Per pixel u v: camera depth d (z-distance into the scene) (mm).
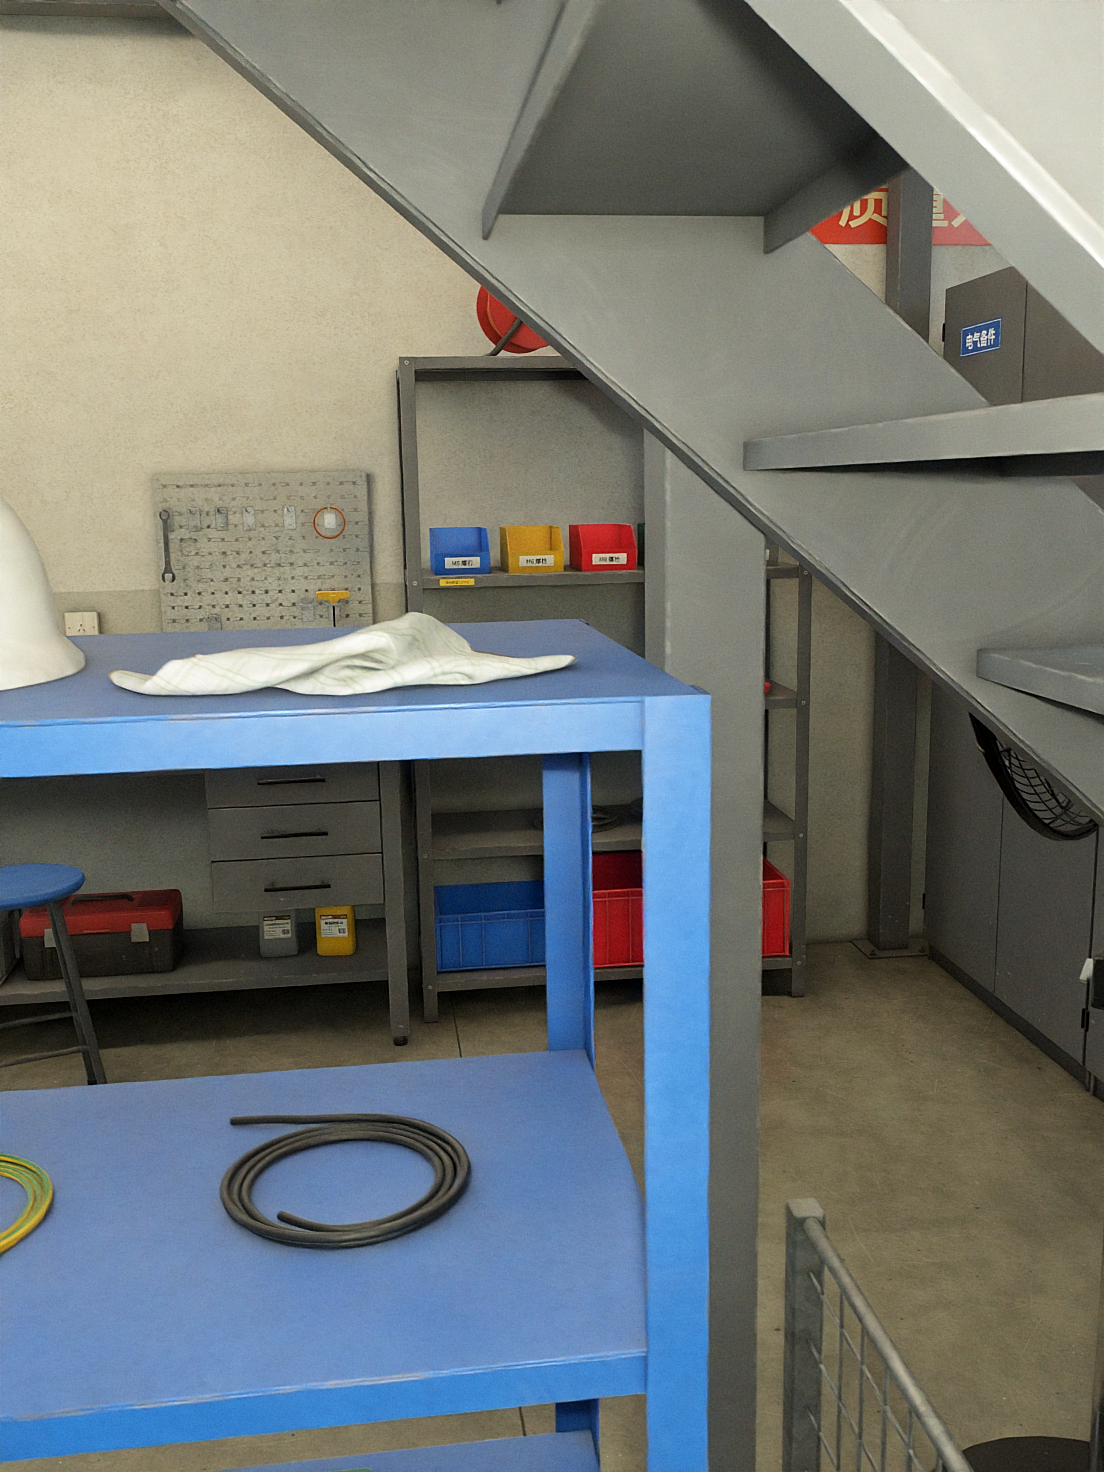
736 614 1283
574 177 962
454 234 1085
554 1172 1019
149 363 3720
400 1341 820
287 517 3825
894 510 1176
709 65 711
